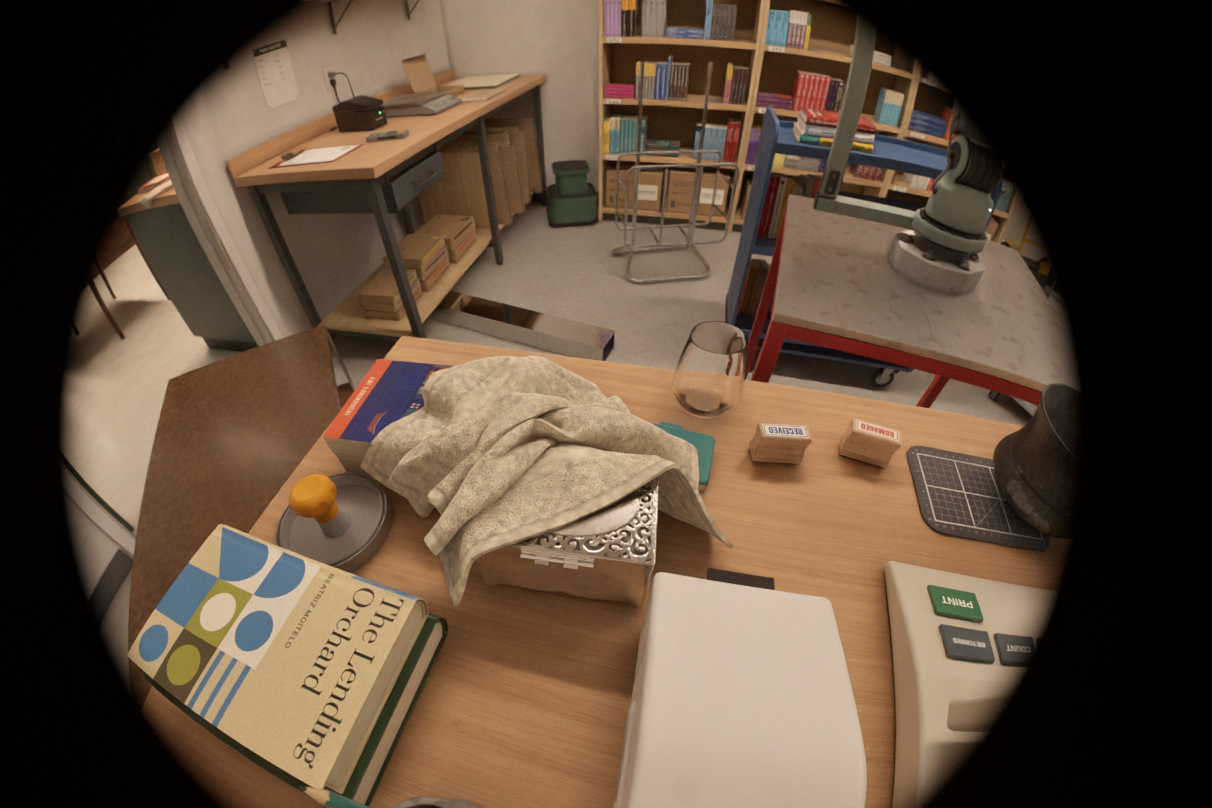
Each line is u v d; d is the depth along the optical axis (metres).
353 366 2.130
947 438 0.537
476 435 0.434
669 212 3.000
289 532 0.470
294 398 1.322
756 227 1.527
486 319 2.190
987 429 0.544
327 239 2.163
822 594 0.413
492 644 0.396
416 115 2.000
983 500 0.467
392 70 2.311
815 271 0.762
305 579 0.346
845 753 0.215
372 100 1.804
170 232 1.730
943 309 0.680
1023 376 0.566
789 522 0.468
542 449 0.407
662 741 0.227
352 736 0.281
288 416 1.270
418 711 0.358
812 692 0.246
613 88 2.523
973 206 0.632
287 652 0.306
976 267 0.695
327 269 2.207
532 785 0.320
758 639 0.276
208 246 1.595
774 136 1.303
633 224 2.558
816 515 0.472
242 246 1.697
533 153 2.948
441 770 0.328
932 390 1.187
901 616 0.364
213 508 1.053
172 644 0.306
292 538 0.466
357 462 0.517
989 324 0.653
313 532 0.470
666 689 0.250
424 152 1.765
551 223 3.088
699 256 2.618
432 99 2.014
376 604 0.332
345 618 0.325
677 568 0.439
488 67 2.815
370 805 0.309
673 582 0.314
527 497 0.383
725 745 0.223
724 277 2.572
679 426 0.546
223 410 1.302
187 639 0.310
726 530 0.465
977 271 0.686
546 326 2.117
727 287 2.495
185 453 1.185
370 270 2.542
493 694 0.367
